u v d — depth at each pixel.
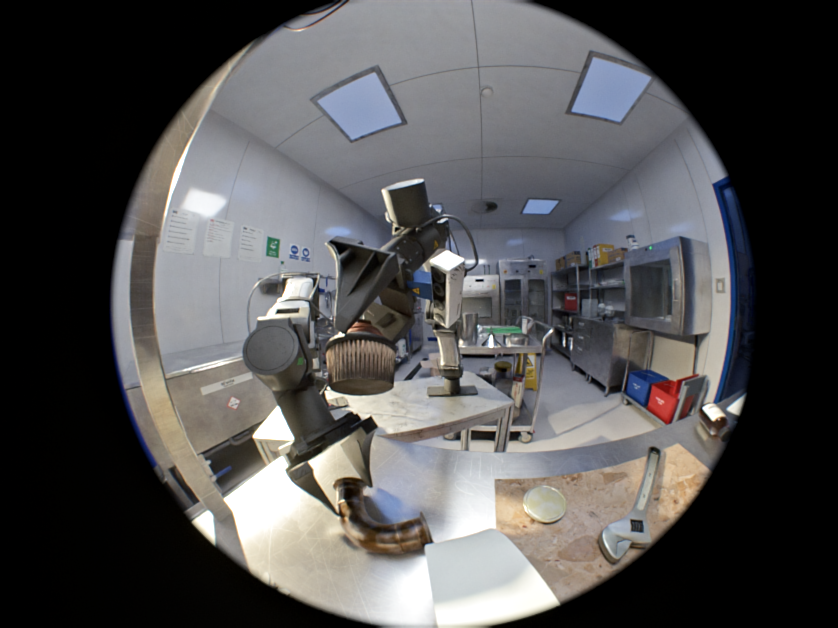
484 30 0.332
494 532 0.068
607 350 1.539
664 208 0.897
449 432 0.496
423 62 0.582
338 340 0.129
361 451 0.175
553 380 2.179
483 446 1.201
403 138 1.330
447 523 0.145
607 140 0.929
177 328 0.544
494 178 1.993
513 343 1.170
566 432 1.164
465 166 1.790
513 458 0.252
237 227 0.952
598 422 1.151
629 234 1.525
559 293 3.546
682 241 0.612
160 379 0.063
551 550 0.080
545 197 2.289
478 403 0.585
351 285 0.156
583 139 1.039
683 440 0.120
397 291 0.200
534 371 2.020
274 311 0.222
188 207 0.524
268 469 0.180
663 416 0.713
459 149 1.505
